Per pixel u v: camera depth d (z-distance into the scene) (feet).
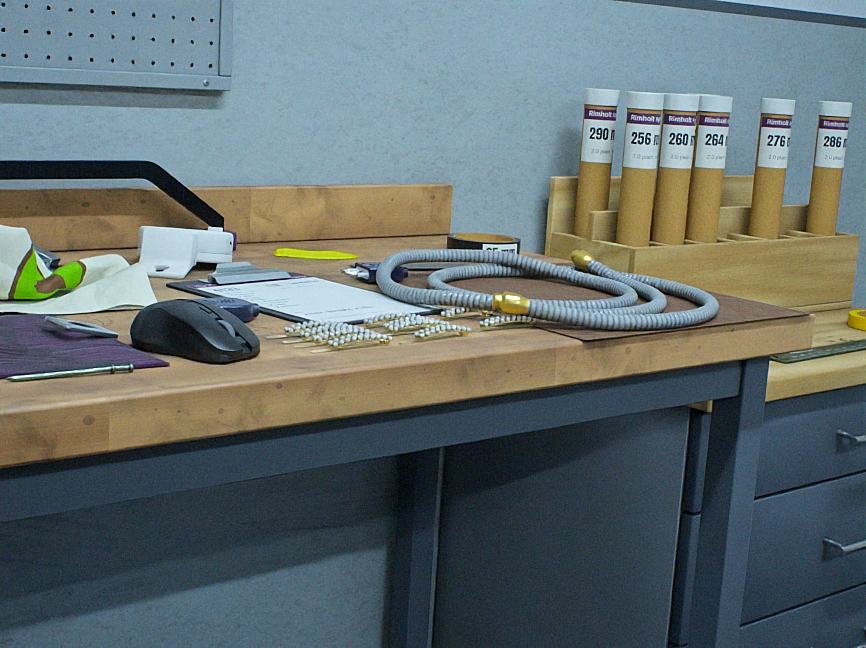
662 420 5.311
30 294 3.872
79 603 5.315
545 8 6.281
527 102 6.322
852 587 6.123
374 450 3.608
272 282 4.460
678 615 5.334
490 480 6.153
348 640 6.251
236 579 5.778
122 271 4.009
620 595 5.565
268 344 3.576
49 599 5.228
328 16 5.531
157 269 4.550
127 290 3.930
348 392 3.367
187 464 3.242
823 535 5.859
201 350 3.313
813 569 5.860
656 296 4.432
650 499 5.393
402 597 6.200
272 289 4.332
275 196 5.450
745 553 4.769
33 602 5.187
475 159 6.184
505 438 6.050
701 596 4.796
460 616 6.402
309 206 5.564
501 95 6.211
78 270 4.038
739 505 4.690
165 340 3.377
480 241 5.288
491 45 6.115
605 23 6.548
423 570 6.183
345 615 6.210
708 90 7.126
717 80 7.157
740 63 7.250
